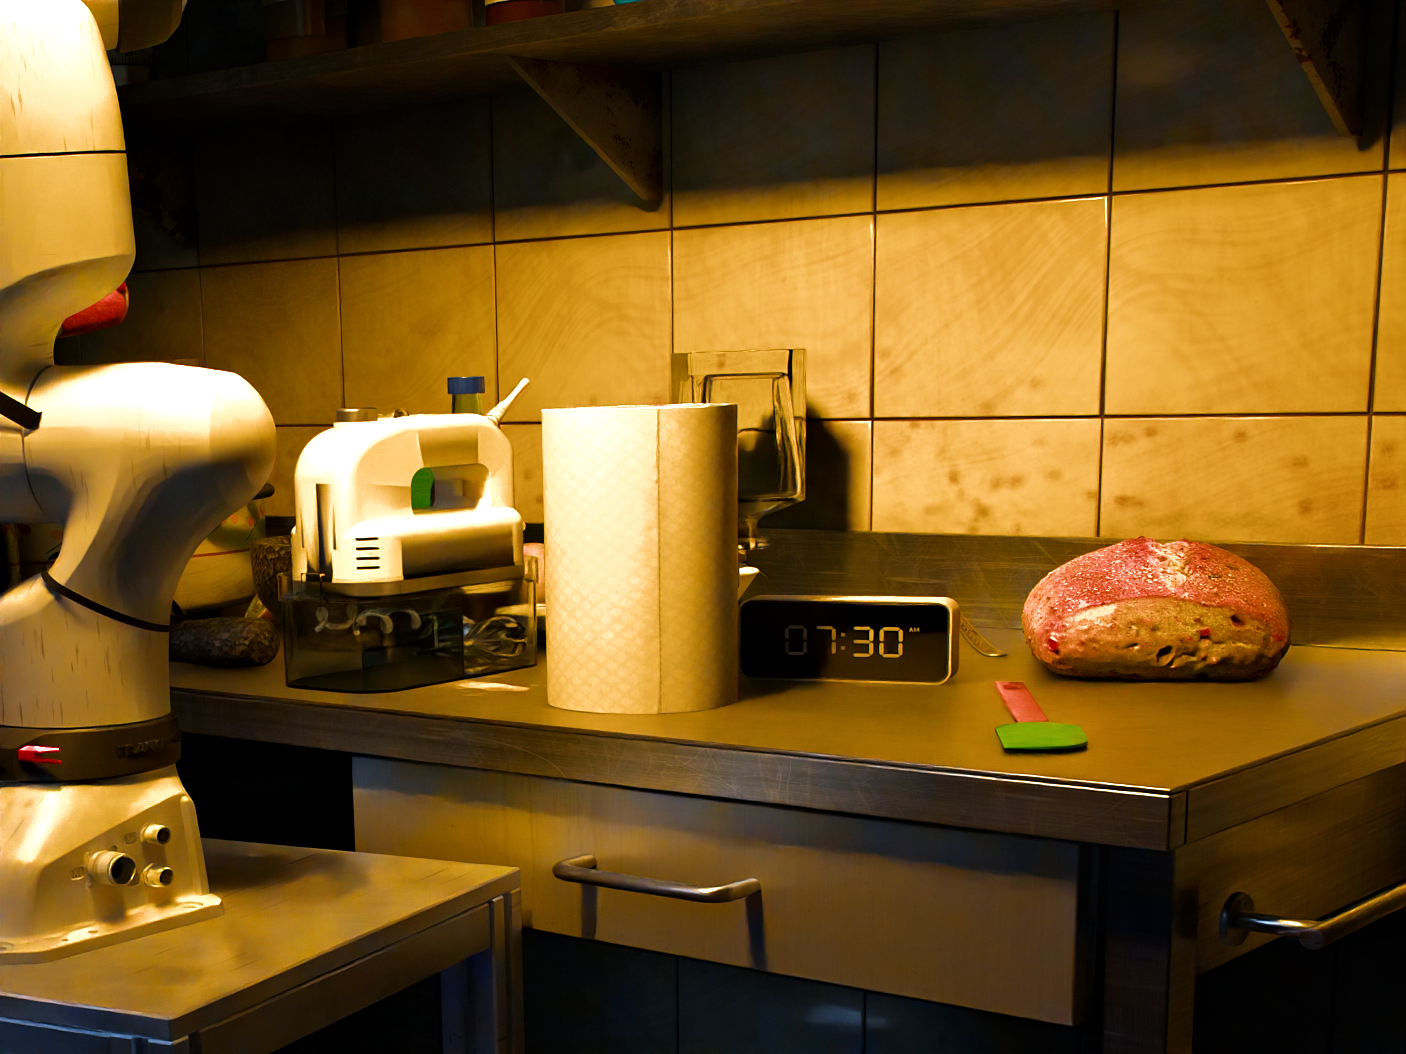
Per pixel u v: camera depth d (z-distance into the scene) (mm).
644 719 1452
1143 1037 1238
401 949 1360
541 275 2137
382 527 1593
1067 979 1244
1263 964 1793
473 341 2208
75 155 1257
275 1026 1248
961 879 1277
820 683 1585
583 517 1459
